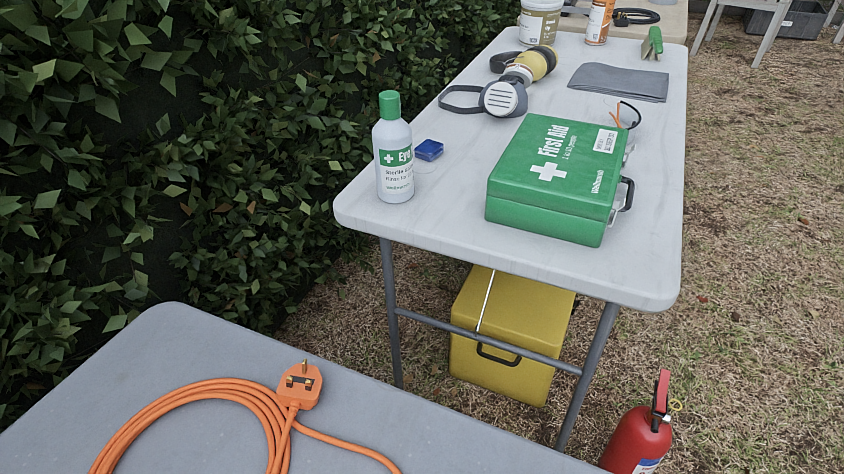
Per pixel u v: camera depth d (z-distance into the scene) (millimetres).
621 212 833
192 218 1070
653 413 977
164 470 499
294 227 1281
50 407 558
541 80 1300
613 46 1506
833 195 2120
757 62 3269
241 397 553
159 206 980
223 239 1164
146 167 882
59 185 788
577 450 1250
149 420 530
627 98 1201
